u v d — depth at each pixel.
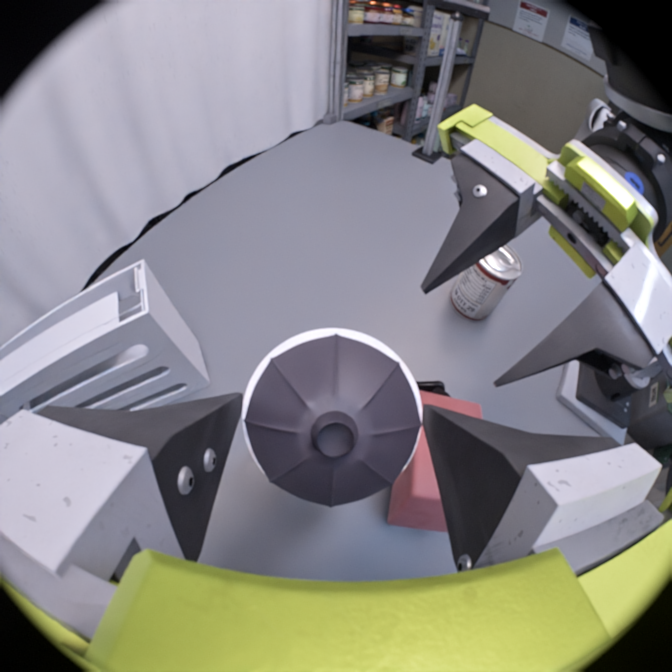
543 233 0.564
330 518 0.322
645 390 1.120
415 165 0.642
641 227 0.074
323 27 0.486
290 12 0.390
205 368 0.391
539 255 0.528
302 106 0.648
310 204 0.555
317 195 0.569
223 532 0.307
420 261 0.497
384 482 0.090
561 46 0.850
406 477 0.260
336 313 0.446
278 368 0.091
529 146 0.115
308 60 0.533
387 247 0.508
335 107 0.701
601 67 0.760
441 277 0.130
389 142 0.693
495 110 1.617
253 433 0.091
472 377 0.406
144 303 0.241
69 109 0.235
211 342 0.419
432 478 0.240
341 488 0.085
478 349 0.426
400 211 0.555
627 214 0.072
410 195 0.581
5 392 0.186
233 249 0.499
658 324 0.069
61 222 0.358
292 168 0.616
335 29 0.482
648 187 0.071
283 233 0.517
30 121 0.191
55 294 0.405
